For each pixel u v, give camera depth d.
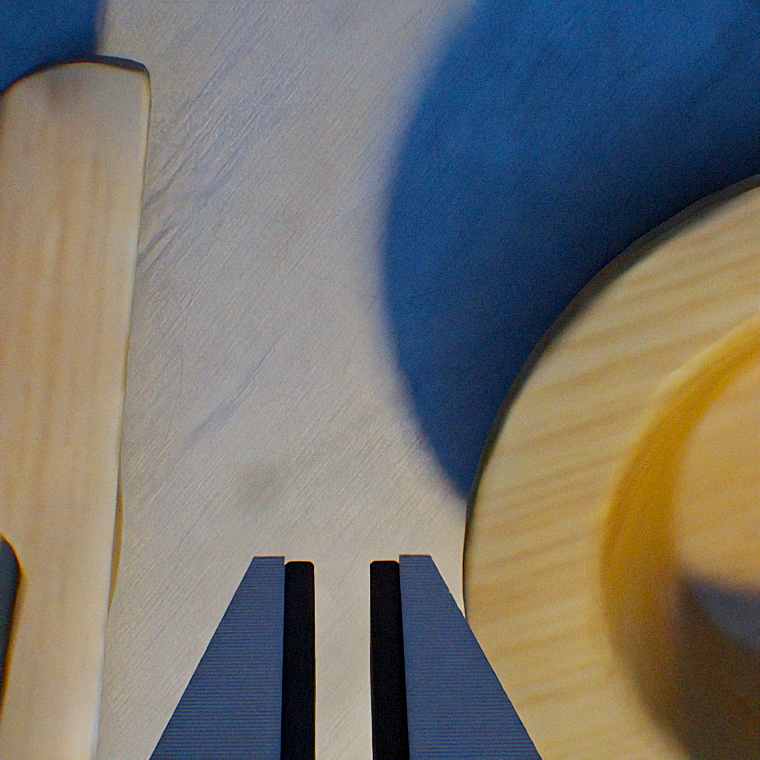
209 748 0.134
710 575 0.321
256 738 0.135
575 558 0.293
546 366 0.284
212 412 0.317
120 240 0.288
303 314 0.312
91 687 0.311
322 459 0.320
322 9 0.297
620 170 0.306
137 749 0.335
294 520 0.323
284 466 0.320
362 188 0.306
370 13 0.298
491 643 0.297
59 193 0.286
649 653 0.307
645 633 0.308
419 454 0.320
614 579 0.299
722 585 0.322
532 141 0.304
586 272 0.311
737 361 0.302
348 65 0.300
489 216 0.308
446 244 0.309
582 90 0.302
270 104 0.302
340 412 0.317
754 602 0.323
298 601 0.149
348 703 0.333
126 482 0.320
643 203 0.308
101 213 0.287
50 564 0.304
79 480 0.300
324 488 0.321
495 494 0.290
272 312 0.312
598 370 0.284
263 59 0.300
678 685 0.311
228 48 0.299
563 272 0.311
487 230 0.309
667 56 0.301
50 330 0.292
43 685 0.310
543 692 0.300
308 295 0.311
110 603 0.314
